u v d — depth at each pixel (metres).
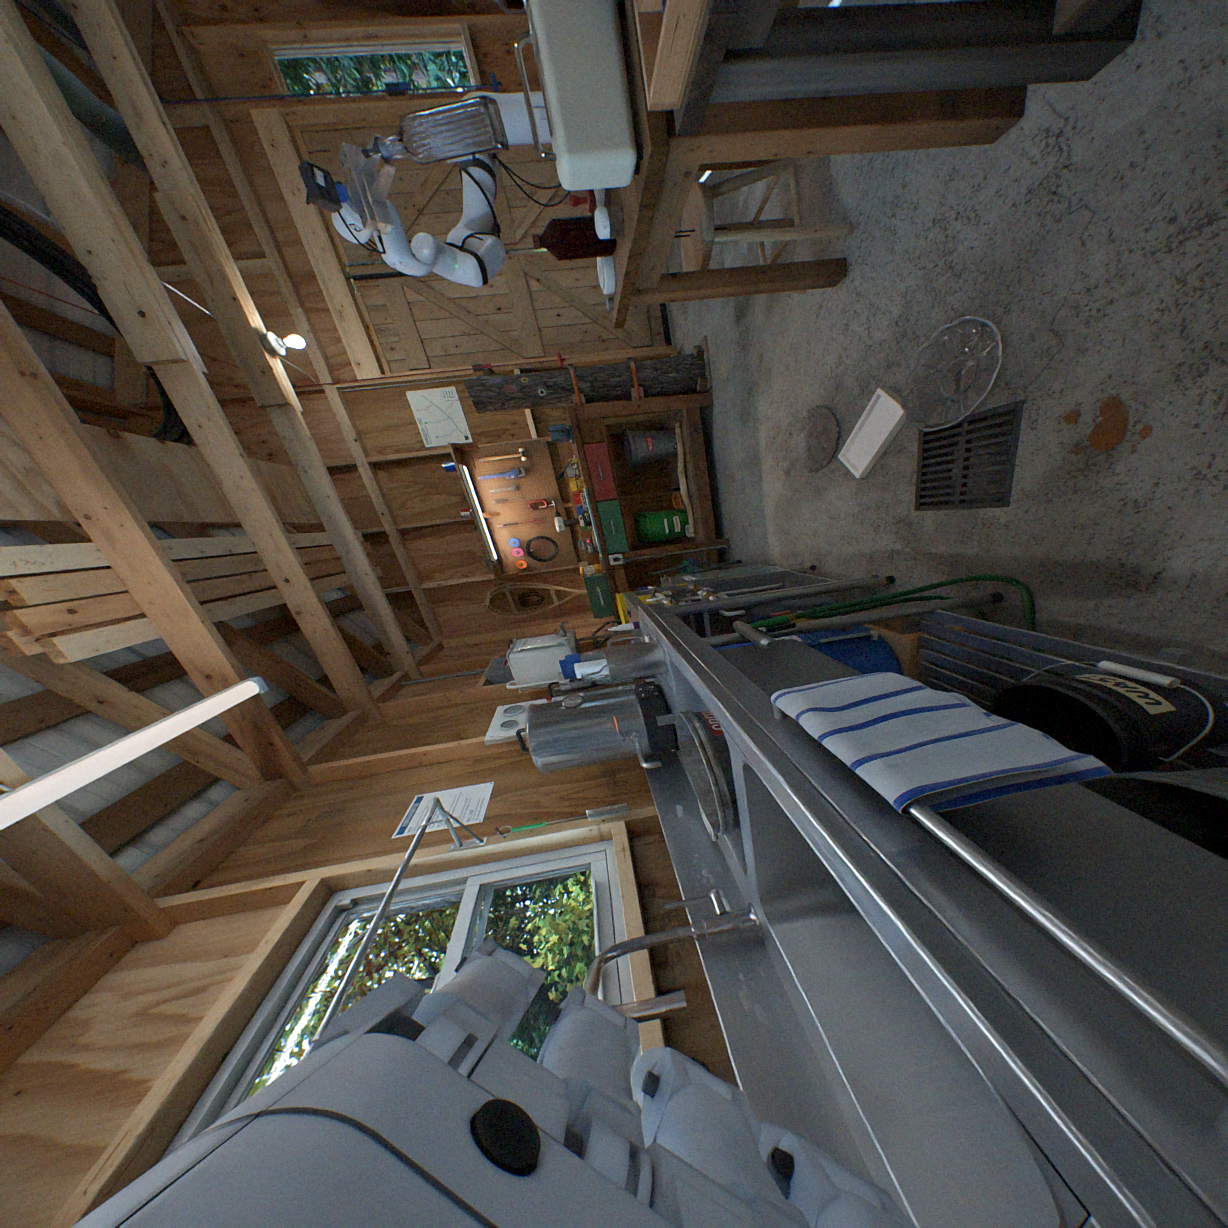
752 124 0.758
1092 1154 0.181
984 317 0.963
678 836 1.036
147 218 2.442
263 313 2.691
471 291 2.793
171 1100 0.672
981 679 0.991
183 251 1.885
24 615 1.047
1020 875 0.350
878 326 1.255
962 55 0.638
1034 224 0.831
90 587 1.201
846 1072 0.500
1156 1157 0.178
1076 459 0.862
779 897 0.706
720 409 2.515
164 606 1.326
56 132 1.310
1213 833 0.537
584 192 2.681
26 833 0.893
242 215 2.513
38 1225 0.596
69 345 2.433
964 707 0.453
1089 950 0.220
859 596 1.467
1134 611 0.832
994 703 0.751
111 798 1.354
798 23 0.597
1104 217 0.734
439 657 3.278
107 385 2.676
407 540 3.306
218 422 1.666
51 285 2.282
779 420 1.914
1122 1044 0.213
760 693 0.654
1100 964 0.215
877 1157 0.450
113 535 1.237
